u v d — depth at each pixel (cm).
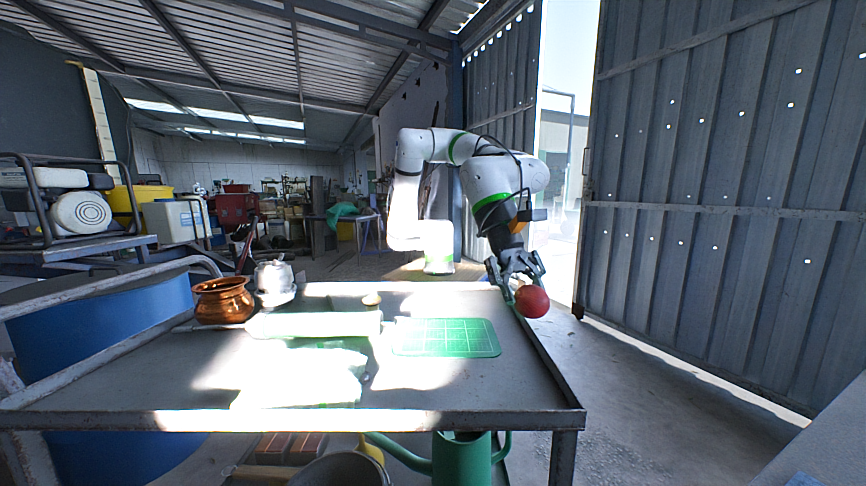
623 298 202.6
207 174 1327.2
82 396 47.2
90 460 98.0
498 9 278.0
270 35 390.5
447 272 126.8
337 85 564.2
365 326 62.9
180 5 333.9
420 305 82.8
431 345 61.1
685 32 156.7
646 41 174.6
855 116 110.8
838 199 116.1
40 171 121.8
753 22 131.6
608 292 215.3
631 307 200.3
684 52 157.9
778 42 128.3
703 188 157.3
